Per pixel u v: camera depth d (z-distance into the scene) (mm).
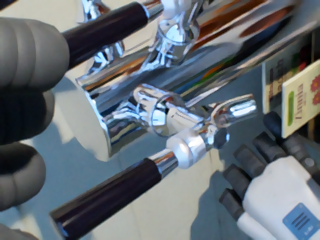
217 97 818
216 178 899
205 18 437
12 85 115
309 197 648
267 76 644
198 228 916
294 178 660
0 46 109
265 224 663
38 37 117
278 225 652
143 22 326
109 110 387
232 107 356
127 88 396
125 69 400
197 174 854
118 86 394
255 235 670
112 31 314
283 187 661
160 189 819
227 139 342
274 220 655
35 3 569
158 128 375
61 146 669
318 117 737
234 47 441
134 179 313
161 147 782
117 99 391
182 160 328
